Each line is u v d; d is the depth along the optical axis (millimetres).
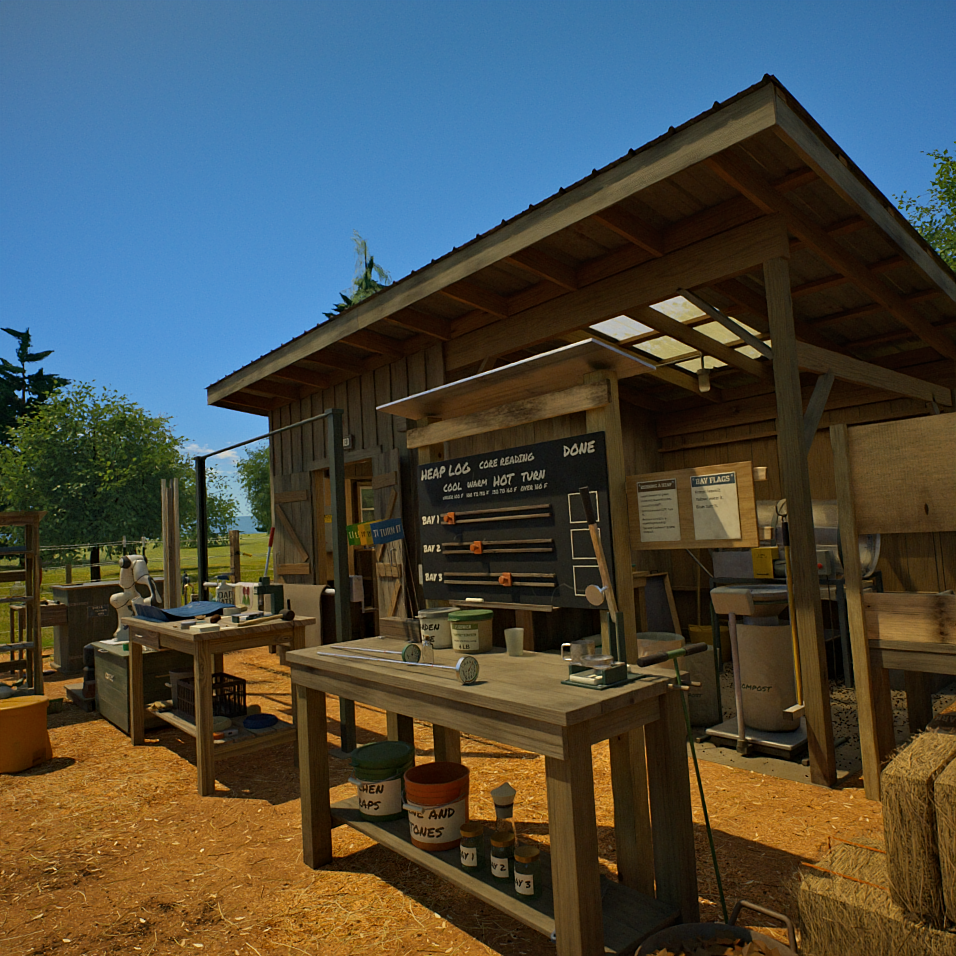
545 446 2585
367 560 8592
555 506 2543
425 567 3151
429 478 3133
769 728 3805
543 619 5951
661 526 2298
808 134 3025
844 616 5030
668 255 3933
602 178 3496
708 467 2172
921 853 1543
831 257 3897
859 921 1645
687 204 3754
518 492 2693
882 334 5376
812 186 3531
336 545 4301
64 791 3775
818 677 3278
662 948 1642
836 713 4391
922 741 1790
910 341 5509
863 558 5532
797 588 3359
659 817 2011
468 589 2918
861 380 4074
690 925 1718
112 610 7791
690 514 2219
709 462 6961
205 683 3665
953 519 2870
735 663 3754
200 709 3634
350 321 5389
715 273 3708
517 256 4110
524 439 6017
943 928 1539
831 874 1804
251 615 4081
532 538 2632
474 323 5230
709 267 3736
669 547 2277
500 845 2155
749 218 3562
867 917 1634
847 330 5351
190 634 3636
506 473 2746
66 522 27391
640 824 2299
